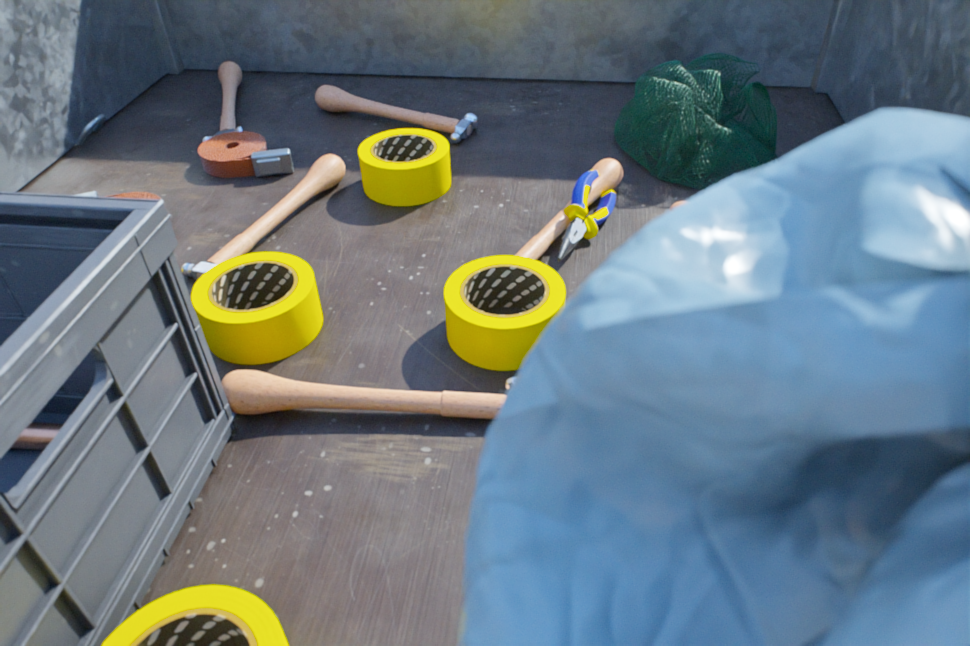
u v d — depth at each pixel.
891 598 0.134
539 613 0.201
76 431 0.417
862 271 0.173
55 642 0.411
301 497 0.555
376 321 0.719
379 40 1.189
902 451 0.174
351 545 0.521
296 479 0.568
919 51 0.828
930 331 0.132
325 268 0.791
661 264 0.196
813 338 0.143
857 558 0.191
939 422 0.135
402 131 0.940
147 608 0.432
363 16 1.167
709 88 0.920
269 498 0.554
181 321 0.518
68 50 1.007
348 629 0.472
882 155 0.194
